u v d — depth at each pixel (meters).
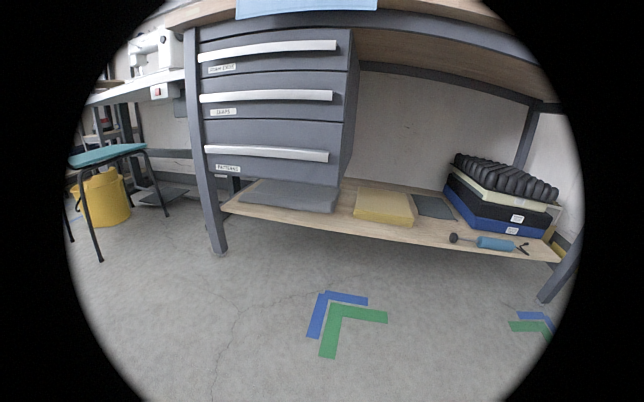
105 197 0.844
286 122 0.529
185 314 0.559
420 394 0.399
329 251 0.926
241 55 0.462
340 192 0.957
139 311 0.524
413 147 1.075
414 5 0.314
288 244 0.952
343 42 0.409
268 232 1.026
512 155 0.941
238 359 0.466
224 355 0.469
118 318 0.478
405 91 0.951
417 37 0.482
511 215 0.652
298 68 0.457
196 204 1.239
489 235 0.686
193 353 0.454
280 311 0.627
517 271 0.809
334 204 0.801
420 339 0.547
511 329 0.536
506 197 0.651
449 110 0.938
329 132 0.519
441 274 0.810
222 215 0.793
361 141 1.126
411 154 1.095
